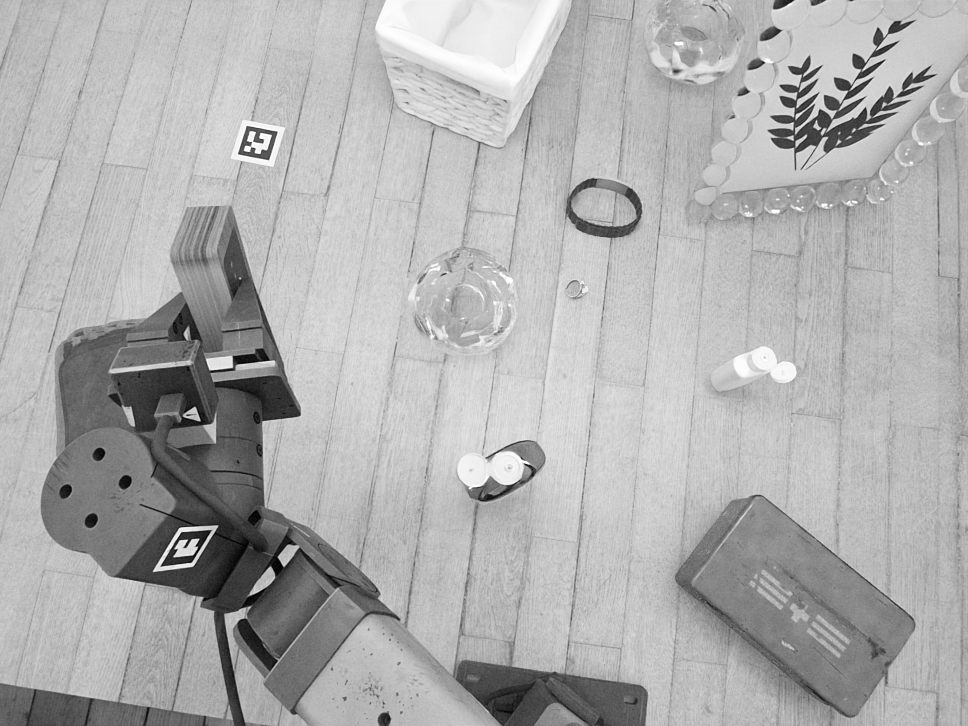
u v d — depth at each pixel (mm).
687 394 747
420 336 756
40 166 793
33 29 831
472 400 742
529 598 701
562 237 783
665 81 826
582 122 813
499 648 690
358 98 816
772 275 776
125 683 679
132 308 759
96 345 731
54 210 782
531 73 747
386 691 329
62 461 331
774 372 656
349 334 756
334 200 788
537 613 698
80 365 732
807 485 728
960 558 714
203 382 361
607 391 746
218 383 414
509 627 695
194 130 805
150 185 790
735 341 760
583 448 733
